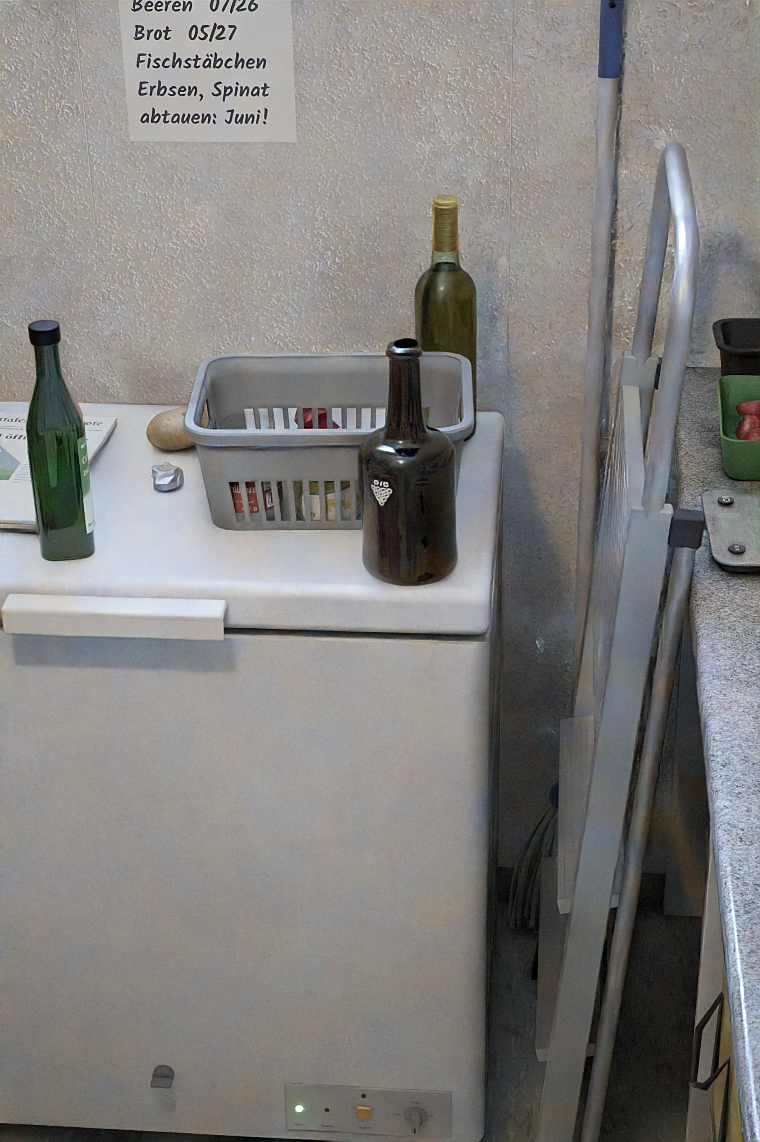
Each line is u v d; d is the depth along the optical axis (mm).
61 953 2301
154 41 2312
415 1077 2345
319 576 2043
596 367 2425
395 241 2409
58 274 2473
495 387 2493
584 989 2224
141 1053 2368
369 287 2442
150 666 2090
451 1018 2294
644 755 2064
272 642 2060
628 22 2252
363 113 2334
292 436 2057
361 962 2265
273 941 2262
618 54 2247
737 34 2247
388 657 2056
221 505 2123
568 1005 2238
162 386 2536
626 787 2081
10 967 2320
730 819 1598
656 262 2205
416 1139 2396
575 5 2248
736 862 1546
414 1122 2351
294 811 2167
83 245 2450
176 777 2159
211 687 2096
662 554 1939
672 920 2845
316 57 2306
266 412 2423
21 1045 2380
